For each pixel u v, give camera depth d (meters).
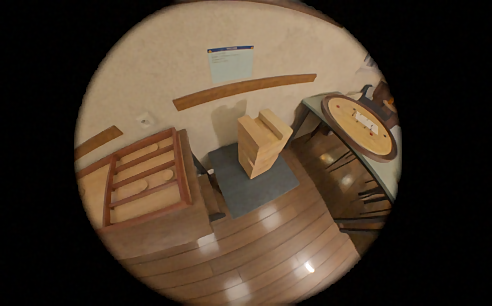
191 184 0.412
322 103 0.735
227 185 0.730
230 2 0.222
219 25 0.278
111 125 0.366
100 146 0.398
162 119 0.486
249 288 0.639
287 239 0.859
